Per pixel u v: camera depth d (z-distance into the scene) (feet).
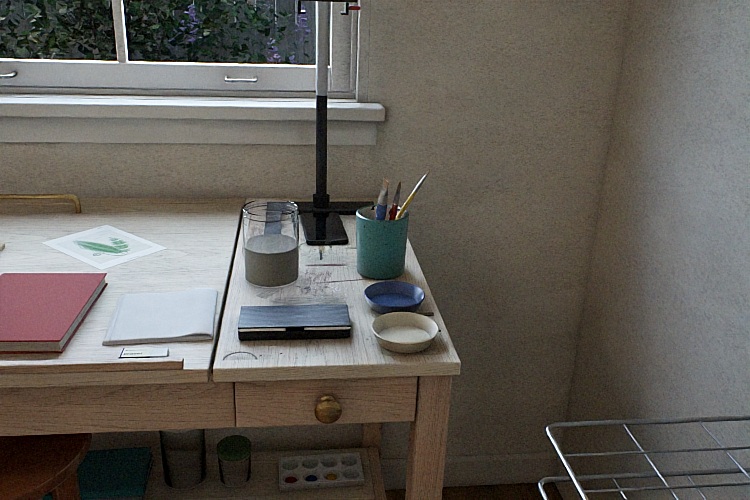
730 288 3.756
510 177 5.203
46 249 3.955
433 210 5.232
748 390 3.615
